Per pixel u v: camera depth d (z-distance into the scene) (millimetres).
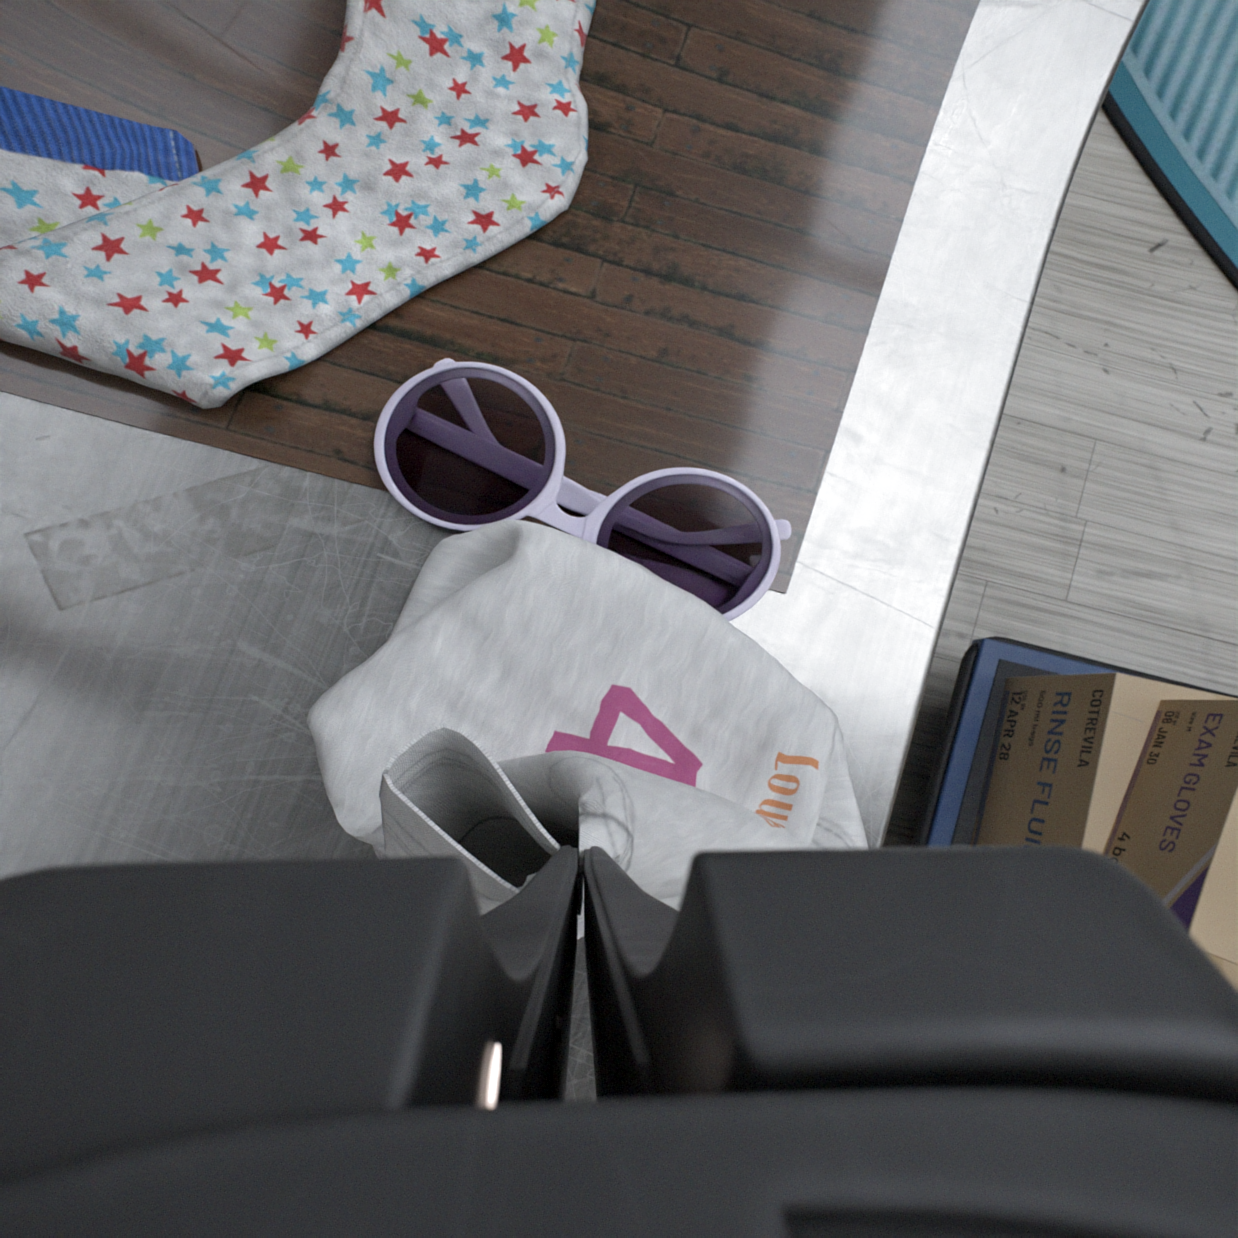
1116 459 1321
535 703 264
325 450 285
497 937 85
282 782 271
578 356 299
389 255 290
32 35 291
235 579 277
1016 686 1057
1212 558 1318
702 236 310
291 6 302
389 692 255
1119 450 1323
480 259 295
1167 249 1375
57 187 280
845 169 321
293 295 283
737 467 301
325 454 285
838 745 282
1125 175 1381
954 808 1060
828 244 316
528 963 73
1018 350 322
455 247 292
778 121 320
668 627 266
